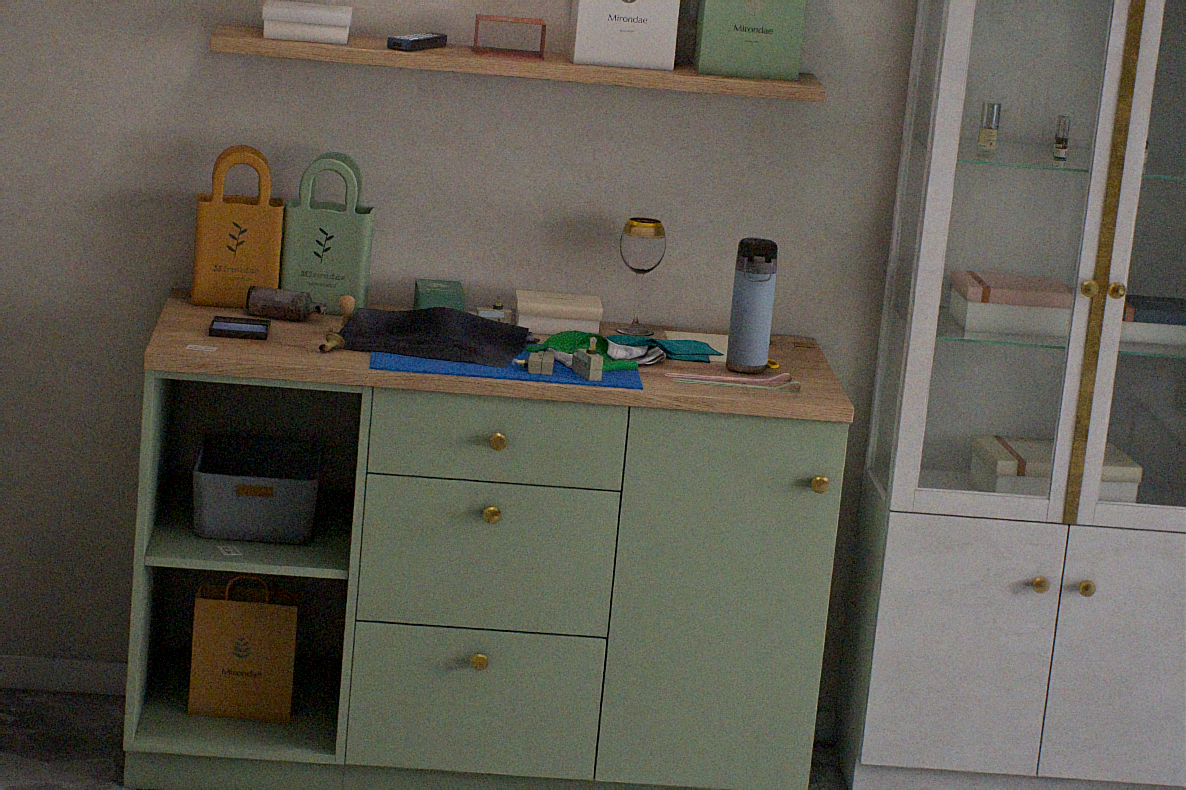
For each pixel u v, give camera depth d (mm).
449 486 5644
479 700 5747
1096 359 5872
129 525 6246
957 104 5744
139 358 6163
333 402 6183
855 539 6313
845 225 6170
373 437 5615
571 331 5838
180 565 5667
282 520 5796
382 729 5751
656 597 5716
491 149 6097
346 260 5976
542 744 5774
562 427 5628
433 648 5718
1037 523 5949
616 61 5920
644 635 5733
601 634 5728
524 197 6124
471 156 6099
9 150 6050
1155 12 5721
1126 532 5963
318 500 6134
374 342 5764
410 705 5743
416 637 5711
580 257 6159
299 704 6018
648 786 5874
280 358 5599
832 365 6239
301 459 6066
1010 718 6043
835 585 6352
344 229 5962
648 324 6199
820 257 6183
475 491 5649
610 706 5763
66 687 6309
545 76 5866
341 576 5688
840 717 6335
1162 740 6070
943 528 5942
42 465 6206
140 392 6180
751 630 5741
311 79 6046
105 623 6293
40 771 5865
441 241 6137
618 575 5702
